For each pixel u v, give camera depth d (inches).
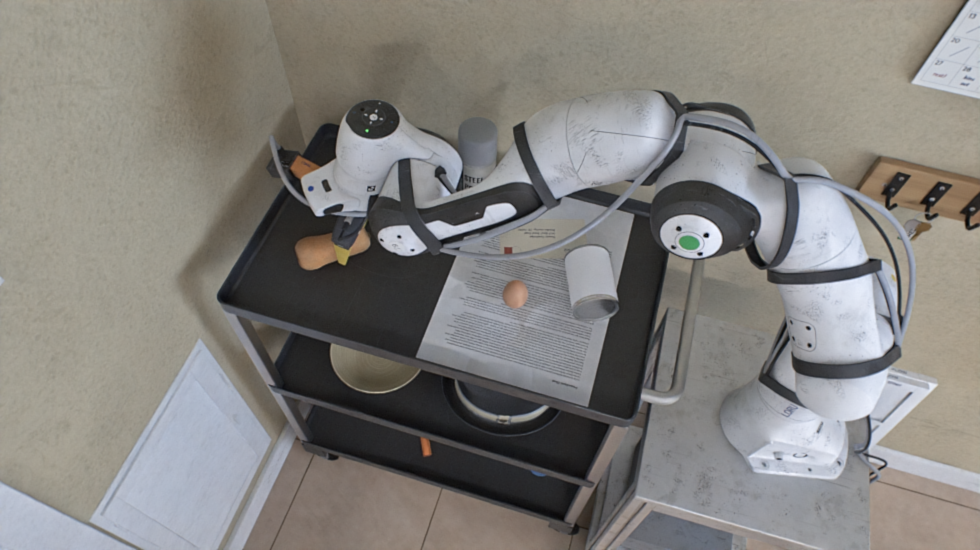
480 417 56.79
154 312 45.19
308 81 53.52
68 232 35.96
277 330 64.91
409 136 36.15
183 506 55.56
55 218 34.85
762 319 61.95
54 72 32.40
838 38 38.32
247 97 49.16
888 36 37.41
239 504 67.12
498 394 53.95
